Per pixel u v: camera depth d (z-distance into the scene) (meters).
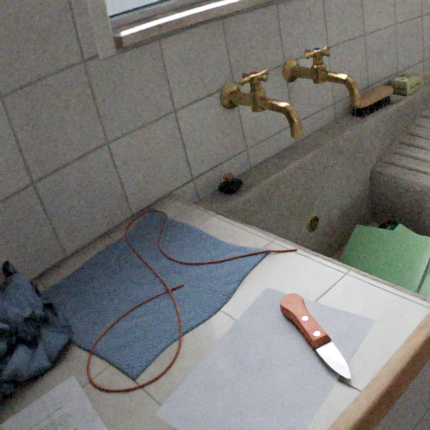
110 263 0.709
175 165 0.883
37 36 0.576
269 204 1.016
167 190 0.883
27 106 0.598
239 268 0.691
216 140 0.953
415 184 1.244
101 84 0.700
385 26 1.321
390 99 1.362
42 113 0.623
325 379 0.526
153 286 0.661
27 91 0.590
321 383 0.521
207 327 0.594
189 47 0.827
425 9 1.465
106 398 0.493
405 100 1.360
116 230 0.790
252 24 0.936
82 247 0.749
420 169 1.258
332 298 0.637
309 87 1.143
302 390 0.513
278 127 1.096
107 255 0.726
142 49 0.745
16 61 0.559
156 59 0.776
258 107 0.898
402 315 0.607
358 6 1.197
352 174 1.242
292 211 1.086
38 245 0.673
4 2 0.511
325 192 1.169
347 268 0.751
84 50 0.653
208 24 0.845
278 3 0.976
